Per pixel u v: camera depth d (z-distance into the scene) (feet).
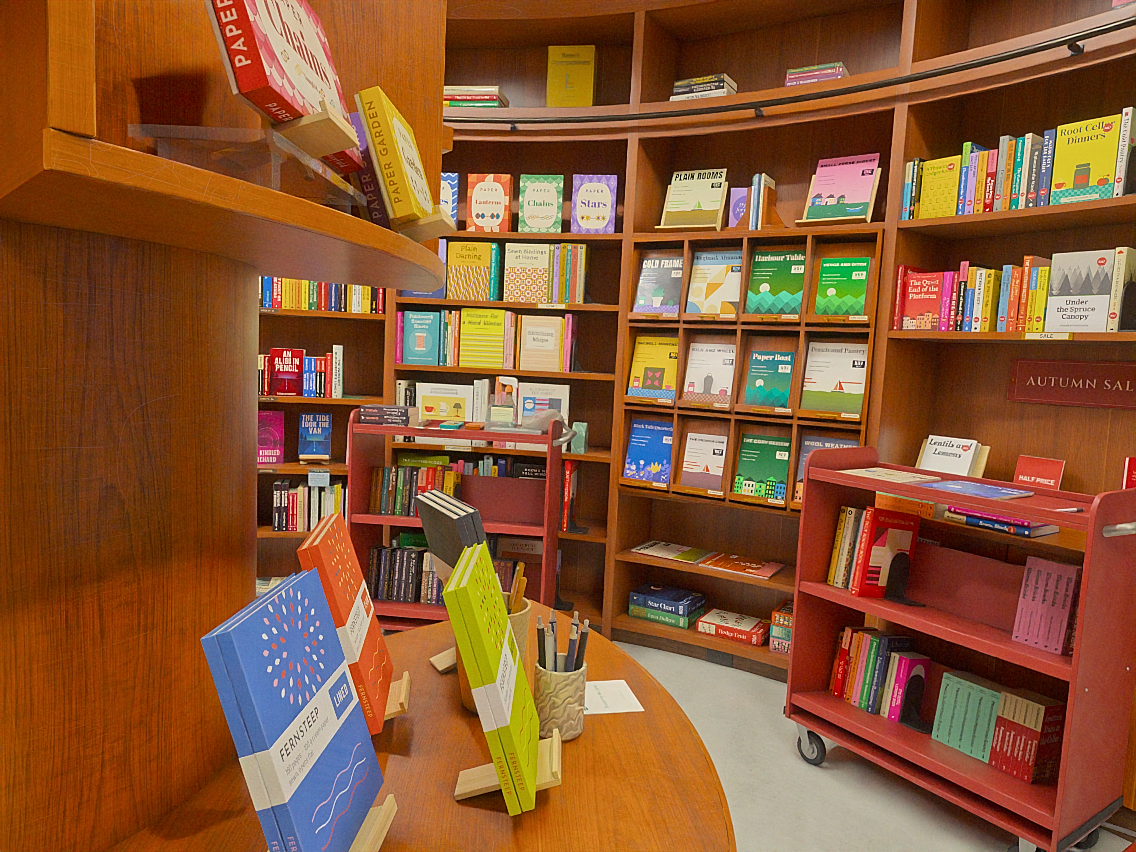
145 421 2.311
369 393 12.295
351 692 2.492
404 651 3.938
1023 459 8.525
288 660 2.155
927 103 8.788
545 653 3.153
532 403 10.480
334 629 2.499
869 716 7.693
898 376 9.039
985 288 8.103
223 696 1.925
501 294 11.498
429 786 2.738
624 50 11.417
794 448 9.417
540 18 10.598
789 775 7.713
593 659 3.954
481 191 11.150
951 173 8.337
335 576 2.890
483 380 11.239
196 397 2.495
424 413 11.410
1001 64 7.869
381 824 2.258
